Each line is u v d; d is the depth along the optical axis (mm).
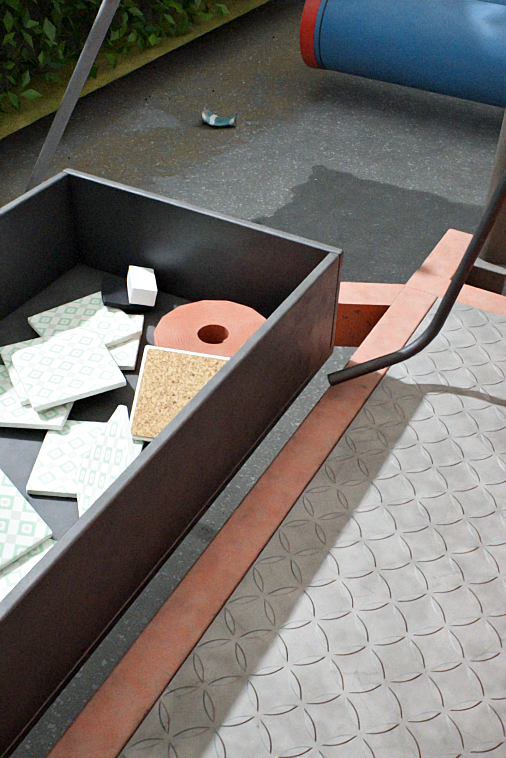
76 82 1316
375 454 873
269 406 871
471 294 1108
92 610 664
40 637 604
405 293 1108
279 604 729
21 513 759
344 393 950
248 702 658
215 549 777
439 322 925
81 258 1119
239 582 751
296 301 841
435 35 2453
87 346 936
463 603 734
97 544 634
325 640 702
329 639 703
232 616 718
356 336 1127
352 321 1112
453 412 926
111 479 737
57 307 1020
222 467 811
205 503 804
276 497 828
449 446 884
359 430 900
